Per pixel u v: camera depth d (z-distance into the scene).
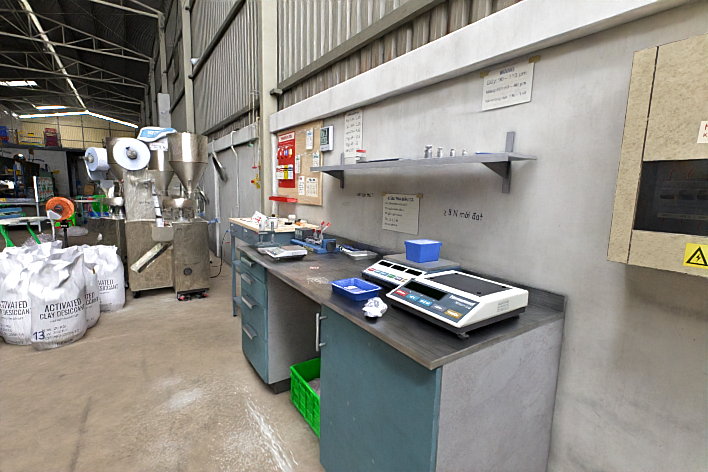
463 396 0.924
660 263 0.865
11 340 2.598
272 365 2.022
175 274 3.547
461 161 1.299
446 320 0.972
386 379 1.025
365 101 2.032
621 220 0.928
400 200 1.896
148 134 4.935
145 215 3.592
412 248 1.468
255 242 2.520
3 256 2.840
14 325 2.563
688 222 0.915
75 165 28.175
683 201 0.872
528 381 1.119
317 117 2.543
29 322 2.586
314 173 2.710
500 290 1.105
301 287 1.441
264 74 3.281
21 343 2.602
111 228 3.859
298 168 2.908
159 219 3.548
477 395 0.961
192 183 3.660
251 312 2.173
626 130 0.907
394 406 1.000
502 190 1.366
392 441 1.018
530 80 1.259
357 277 1.585
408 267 1.437
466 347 0.910
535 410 1.175
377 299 1.130
